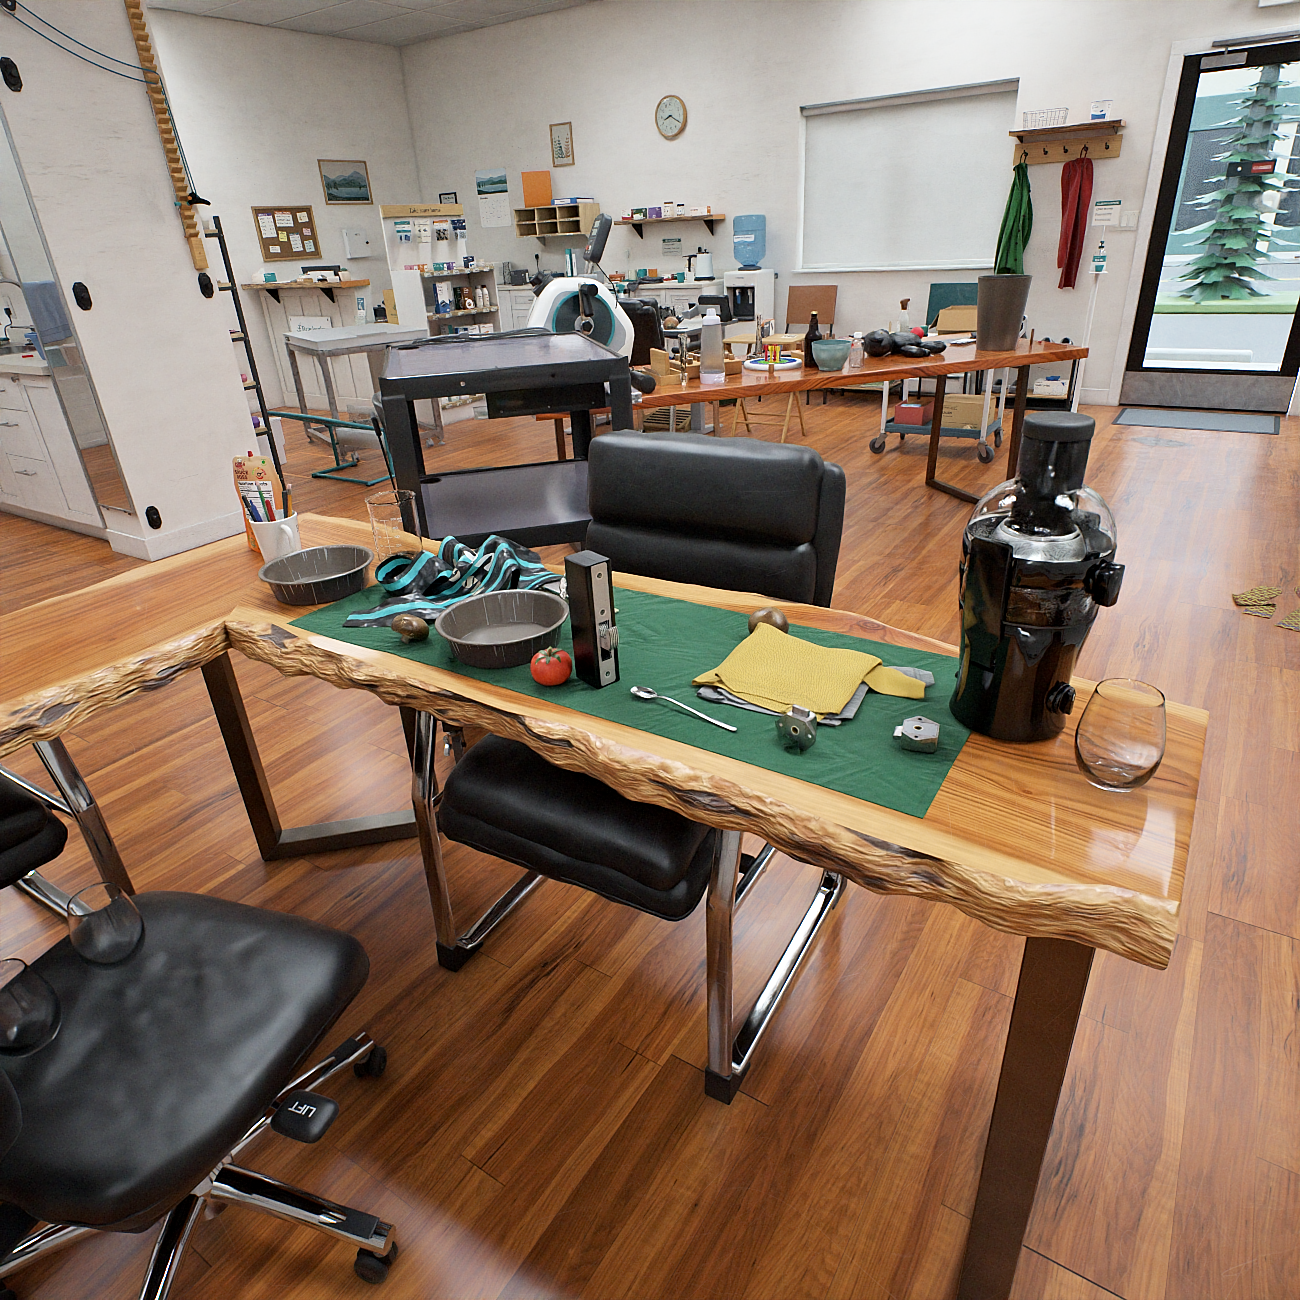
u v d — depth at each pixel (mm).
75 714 1250
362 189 8264
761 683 1119
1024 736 979
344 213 8163
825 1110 1407
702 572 1607
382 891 1940
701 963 1701
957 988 1613
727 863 1246
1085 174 5607
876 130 6357
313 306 7271
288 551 1633
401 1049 1557
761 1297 1167
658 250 7621
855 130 6435
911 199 6411
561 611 1299
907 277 6565
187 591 1576
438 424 6052
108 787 2382
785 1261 1206
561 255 8199
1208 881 1830
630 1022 1583
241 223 7372
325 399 7653
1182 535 3711
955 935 1732
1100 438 5310
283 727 2630
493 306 6947
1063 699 960
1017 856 814
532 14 7343
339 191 8068
